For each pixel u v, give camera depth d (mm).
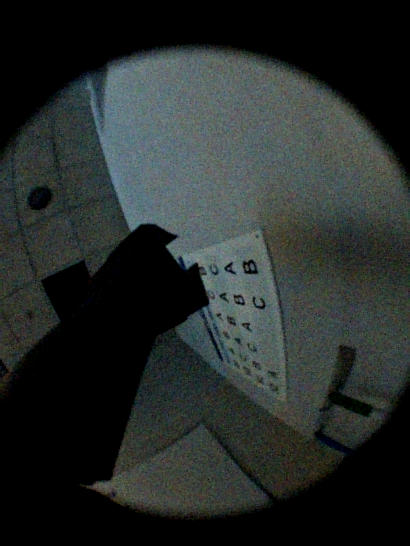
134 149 567
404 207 67
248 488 269
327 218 163
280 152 167
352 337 182
